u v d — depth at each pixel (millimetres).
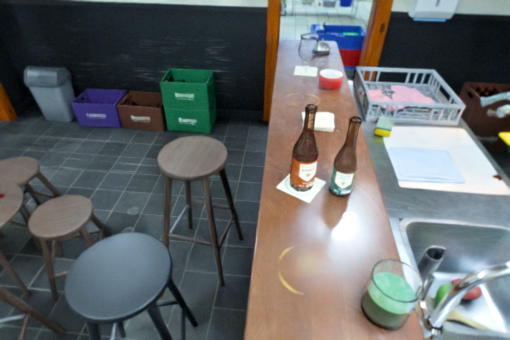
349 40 3821
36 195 2277
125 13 2813
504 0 2474
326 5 6238
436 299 1027
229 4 2686
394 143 1364
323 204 798
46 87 2987
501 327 1011
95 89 3244
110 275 1059
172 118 3019
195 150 1600
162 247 1143
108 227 2188
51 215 1657
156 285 1030
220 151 1591
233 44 2878
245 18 2738
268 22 2718
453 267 1139
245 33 2811
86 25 2910
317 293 615
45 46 3067
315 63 1508
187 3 2715
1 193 1692
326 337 552
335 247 698
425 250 998
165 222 1712
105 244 1152
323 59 1548
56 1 2807
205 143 1645
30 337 1630
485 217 1044
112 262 1097
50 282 1714
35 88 3018
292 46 1687
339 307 593
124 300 991
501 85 2822
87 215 1655
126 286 1029
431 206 1080
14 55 3155
